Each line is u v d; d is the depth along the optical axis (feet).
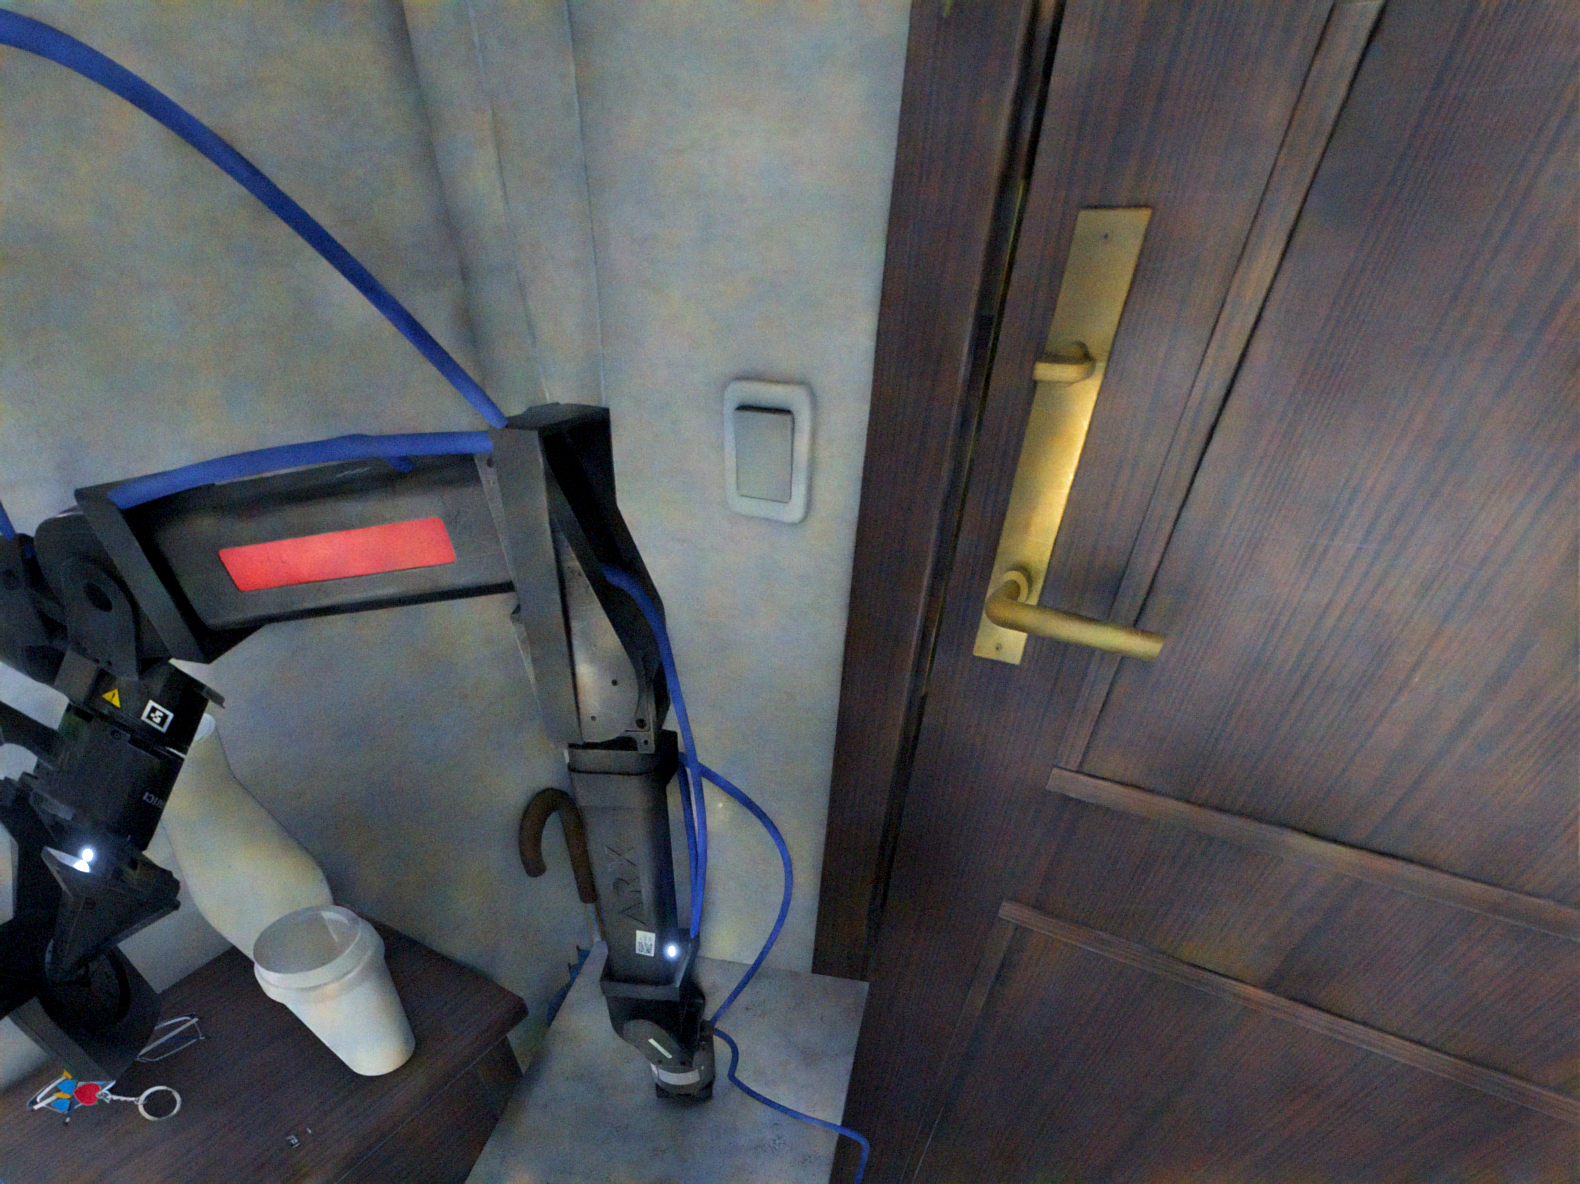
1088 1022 2.554
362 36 1.640
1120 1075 2.635
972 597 1.849
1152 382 1.415
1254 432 1.384
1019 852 2.259
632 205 1.683
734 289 1.682
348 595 1.130
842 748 2.300
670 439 1.993
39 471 1.543
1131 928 2.220
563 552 1.004
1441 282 1.161
